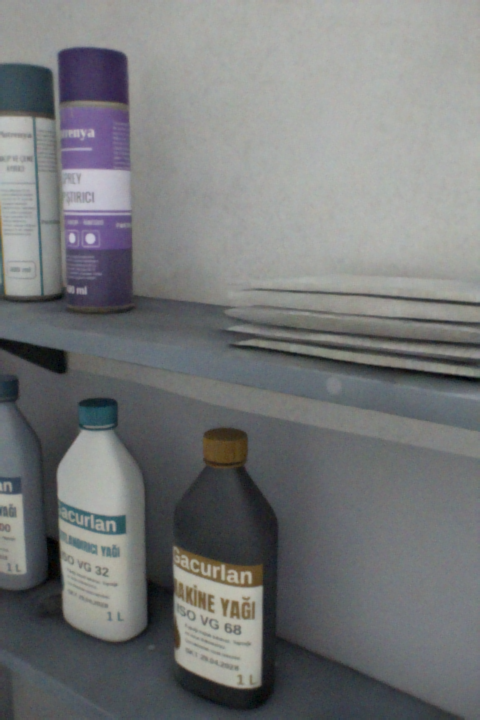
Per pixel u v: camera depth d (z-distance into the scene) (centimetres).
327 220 68.2
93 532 76.2
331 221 68.0
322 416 72.1
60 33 86.0
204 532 66.0
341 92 65.3
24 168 76.1
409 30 60.7
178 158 78.0
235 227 74.9
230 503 65.3
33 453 86.3
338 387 46.7
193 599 68.1
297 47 67.3
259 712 68.1
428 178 61.7
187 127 76.6
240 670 67.2
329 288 50.2
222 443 64.9
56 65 87.3
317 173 68.1
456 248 61.2
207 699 69.8
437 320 47.4
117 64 67.3
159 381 85.2
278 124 69.8
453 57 58.8
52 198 78.6
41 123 76.1
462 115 59.1
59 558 97.1
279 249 72.0
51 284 79.9
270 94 69.8
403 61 61.4
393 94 62.4
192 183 77.4
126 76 68.7
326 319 50.0
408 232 63.6
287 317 52.0
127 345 58.1
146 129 80.2
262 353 52.7
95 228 69.1
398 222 64.0
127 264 71.7
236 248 75.2
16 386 87.0
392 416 67.4
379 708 68.8
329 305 50.4
